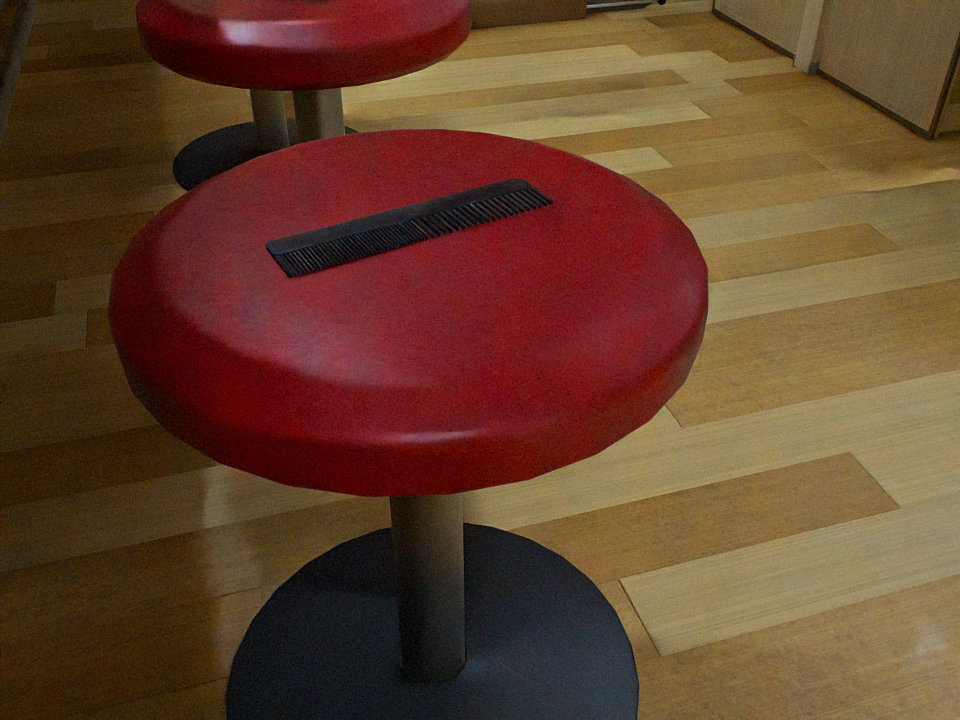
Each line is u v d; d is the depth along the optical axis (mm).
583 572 931
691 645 862
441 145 650
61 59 2134
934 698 819
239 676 822
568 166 624
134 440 1085
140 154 1721
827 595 910
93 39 2250
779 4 2167
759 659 850
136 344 481
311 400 435
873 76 1908
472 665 811
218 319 475
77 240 1462
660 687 826
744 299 1337
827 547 959
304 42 868
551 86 2015
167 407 464
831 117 1885
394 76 919
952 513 999
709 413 1131
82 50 2185
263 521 983
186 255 527
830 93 1993
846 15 1953
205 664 842
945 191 1620
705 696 819
